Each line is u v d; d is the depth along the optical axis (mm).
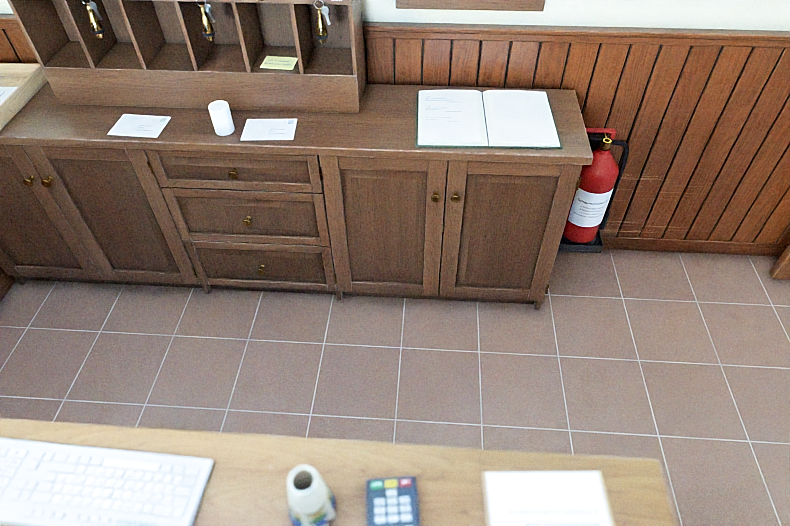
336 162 1756
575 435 1903
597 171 1998
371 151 1691
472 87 1920
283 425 1937
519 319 2236
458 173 1755
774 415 1946
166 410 1980
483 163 1720
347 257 2080
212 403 1997
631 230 2405
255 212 1946
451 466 1066
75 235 2096
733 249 2438
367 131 1748
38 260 2225
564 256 2467
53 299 2328
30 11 1701
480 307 2279
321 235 2003
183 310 2282
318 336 2189
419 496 1028
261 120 1792
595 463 1067
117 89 1812
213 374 2077
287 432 1920
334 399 2003
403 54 1886
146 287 2367
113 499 1010
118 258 2182
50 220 2058
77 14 1665
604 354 2121
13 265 2258
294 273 2175
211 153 1765
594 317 2239
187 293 2343
